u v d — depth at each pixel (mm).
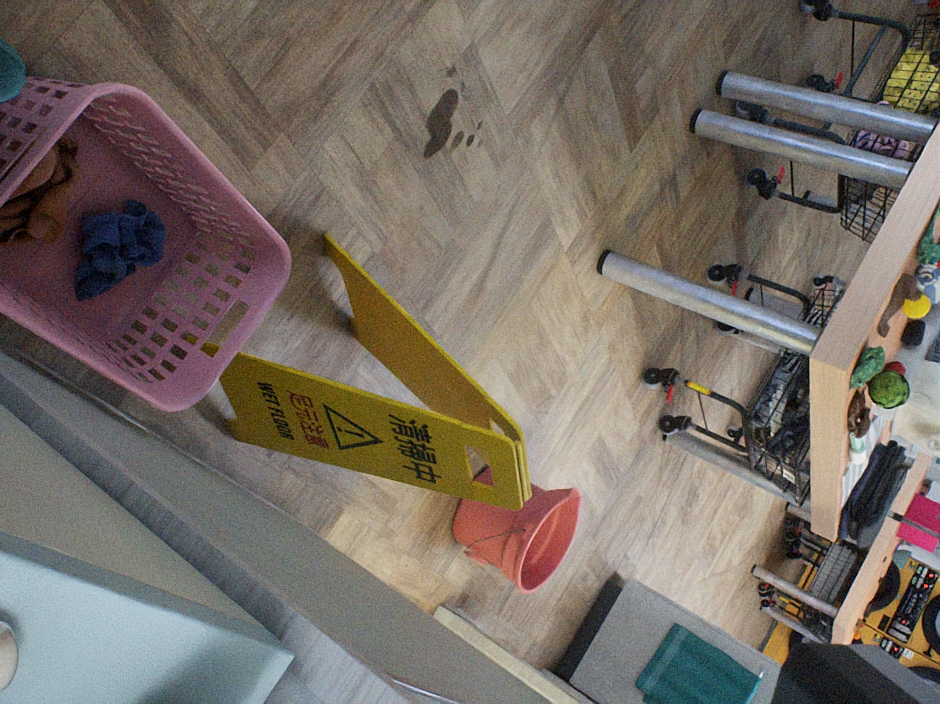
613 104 2271
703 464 4340
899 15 4098
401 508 2200
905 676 66
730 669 3397
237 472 1670
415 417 1307
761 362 4485
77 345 1079
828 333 2142
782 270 4144
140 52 1192
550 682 2390
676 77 2498
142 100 991
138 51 1190
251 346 1573
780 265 4084
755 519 5976
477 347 2194
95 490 615
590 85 2146
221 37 1283
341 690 513
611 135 2325
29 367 1034
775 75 3110
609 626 3705
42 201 1093
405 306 1891
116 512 585
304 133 1480
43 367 1193
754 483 3429
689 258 3119
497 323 2227
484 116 1856
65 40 1106
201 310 1290
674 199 2815
